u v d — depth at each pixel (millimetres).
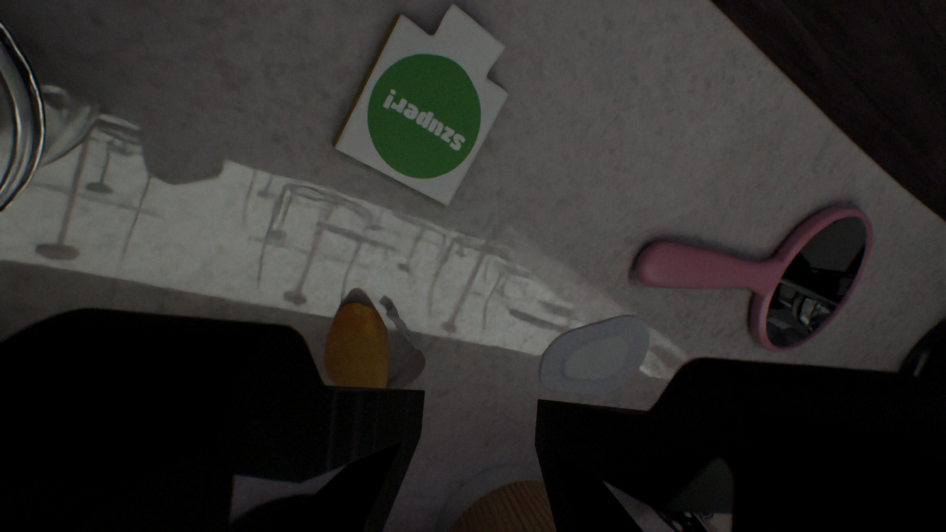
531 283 249
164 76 149
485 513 269
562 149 223
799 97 277
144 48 145
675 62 230
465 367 254
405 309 222
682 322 320
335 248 196
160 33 145
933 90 1253
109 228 160
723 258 293
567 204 237
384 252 206
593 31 205
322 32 162
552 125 215
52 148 146
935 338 504
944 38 1174
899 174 1368
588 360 291
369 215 196
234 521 231
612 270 271
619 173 243
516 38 192
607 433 69
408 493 275
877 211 369
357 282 206
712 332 340
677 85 236
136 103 149
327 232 191
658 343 319
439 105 183
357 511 78
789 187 309
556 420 95
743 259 310
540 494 282
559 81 208
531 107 207
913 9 1088
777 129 281
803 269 338
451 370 250
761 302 334
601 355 294
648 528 427
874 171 343
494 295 242
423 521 291
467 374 257
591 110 221
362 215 195
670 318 313
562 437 90
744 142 273
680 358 337
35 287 159
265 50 158
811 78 1049
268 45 157
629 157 242
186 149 160
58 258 158
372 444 77
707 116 253
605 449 69
